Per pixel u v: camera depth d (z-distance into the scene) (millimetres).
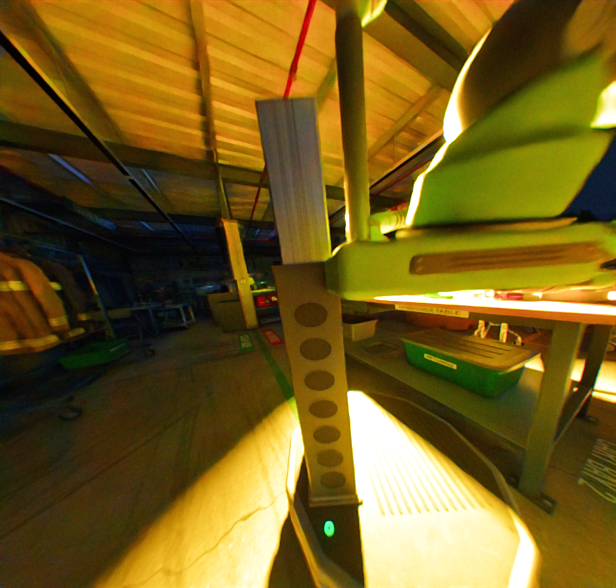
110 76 1669
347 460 408
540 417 500
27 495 676
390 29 1263
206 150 2636
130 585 447
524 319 490
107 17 1316
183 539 524
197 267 9261
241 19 1392
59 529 568
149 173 3037
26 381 1672
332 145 2722
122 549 512
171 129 2255
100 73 1641
